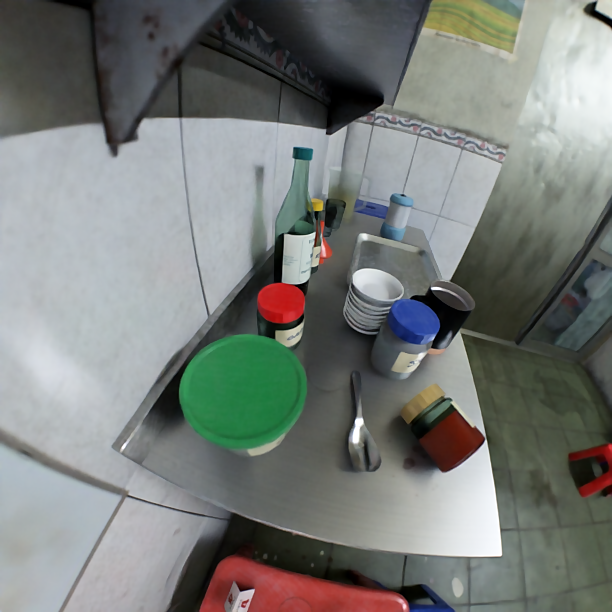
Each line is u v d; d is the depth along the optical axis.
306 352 0.373
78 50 0.070
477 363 1.478
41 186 0.087
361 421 0.284
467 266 1.443
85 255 0.130
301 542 0.672
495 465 0.932
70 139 0.093
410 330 0.288
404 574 0.592
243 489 0.212
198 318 0.307
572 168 0.884
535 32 0.557
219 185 0.271
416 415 0.259
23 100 0.059
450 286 0.398
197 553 0.419
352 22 0.175
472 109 0.885
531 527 0.675
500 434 1.068
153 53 0.081
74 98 0.083
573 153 0.838
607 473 0.670
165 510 0.279
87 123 0.099
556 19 0.494
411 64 0.837
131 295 0.184
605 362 1.336
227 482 0.215
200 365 0.230
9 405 0.084
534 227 1.155
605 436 1.007
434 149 1.063
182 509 0.333
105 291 0.155
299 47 0.270
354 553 0.654
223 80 0.200
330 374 0.346
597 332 1.360
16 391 0.090
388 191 1.267
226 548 0.615
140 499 0.223
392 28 0.172
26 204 0.081
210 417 0.191
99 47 0.077
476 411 0.315
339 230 0.779
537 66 0.668
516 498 0.792
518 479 0.864
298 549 0.651
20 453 0.088
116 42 0.076
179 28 0.072
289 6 0.153
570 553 0.543
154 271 0.206
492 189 1.089
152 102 0.103
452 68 0.796
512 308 1.522
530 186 1.032
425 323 0.302
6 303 0.081
